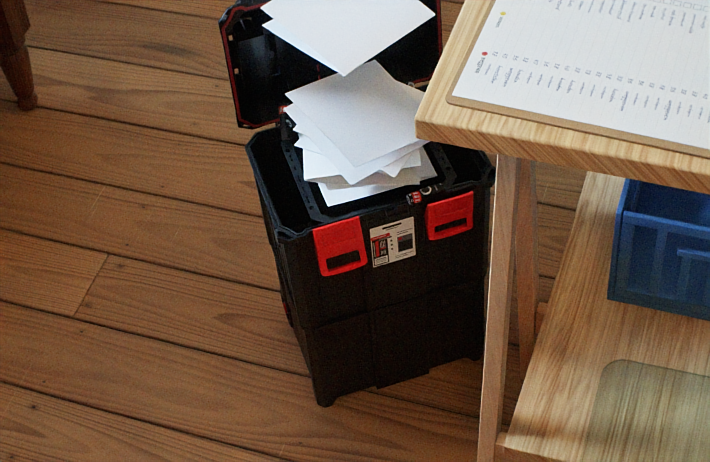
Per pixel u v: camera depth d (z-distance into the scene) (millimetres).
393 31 1532
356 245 1656
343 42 1520
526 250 1626
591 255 1811
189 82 2421
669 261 1782
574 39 1258
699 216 1831
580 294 1768
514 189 1401
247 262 2123
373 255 1711
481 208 1710
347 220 1633
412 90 1720
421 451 1865
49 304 2098
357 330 1824
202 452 1892
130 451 1903
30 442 1926
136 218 2206
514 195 1407
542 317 1780
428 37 1777
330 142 1653
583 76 1223
